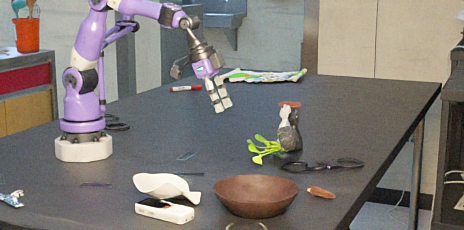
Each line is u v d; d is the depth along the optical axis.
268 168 1.655
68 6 4.577
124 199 1.430
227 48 8.547
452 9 3.573
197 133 2.002
